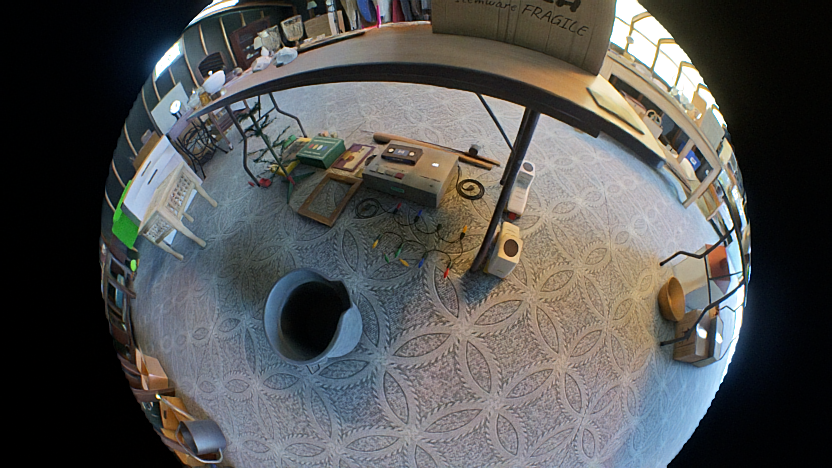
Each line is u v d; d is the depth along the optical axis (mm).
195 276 843
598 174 1132
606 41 161
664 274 765
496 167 1117
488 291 804
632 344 627
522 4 189
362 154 1186
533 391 612
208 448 261
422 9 1110
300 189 1093
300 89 2081
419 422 585
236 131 1745
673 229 919
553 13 176
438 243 905
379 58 193
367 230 944
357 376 665
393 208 995
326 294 777
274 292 564
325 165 1124
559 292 784
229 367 626
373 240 919
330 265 870
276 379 634
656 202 1042
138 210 523
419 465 496
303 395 615
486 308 774
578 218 955
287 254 899
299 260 884
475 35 305
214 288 812
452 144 1216
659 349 572
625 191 1071
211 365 610
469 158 1104
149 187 622
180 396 443
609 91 198
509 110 1472
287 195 1045
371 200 1023
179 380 500
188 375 542
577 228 926
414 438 554
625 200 1029
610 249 865
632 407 471
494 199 1009
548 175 1098
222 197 1149
